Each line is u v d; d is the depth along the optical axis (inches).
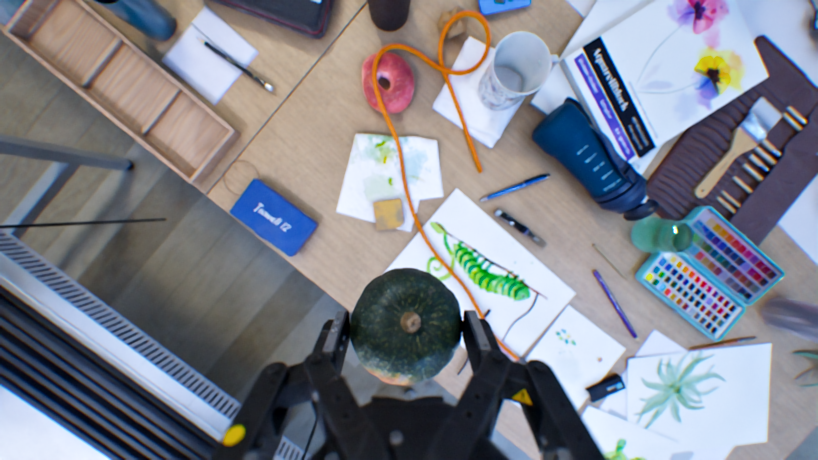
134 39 17.50
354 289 19.68
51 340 19.28
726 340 21.57
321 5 16.45
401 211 18.79
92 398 19.81
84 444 21.19
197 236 46.99
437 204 19.44
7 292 19.69
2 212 45.05
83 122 44.46
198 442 20.64
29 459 21.07
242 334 48.90
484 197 19.39
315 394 4.53
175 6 17.45
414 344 6.29
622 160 16.99
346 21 18.05
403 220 18.94
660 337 21.21
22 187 44.87
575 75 18.21
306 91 18.31
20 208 37.07
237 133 17.86
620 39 18.15
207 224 46.89
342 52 18.21
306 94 18.33
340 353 6.17
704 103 18.83
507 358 5.46
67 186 45.21
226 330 48.69
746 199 20.23
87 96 16.81
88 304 21.34
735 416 22.14
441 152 19.13
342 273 19.53
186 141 18.02
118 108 17.63
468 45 18.26
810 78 20.01
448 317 6.58
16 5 16.71
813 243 21.20
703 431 22.11
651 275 20.26
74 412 19.95
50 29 17.03
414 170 18.97
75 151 37.26
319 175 18.84
